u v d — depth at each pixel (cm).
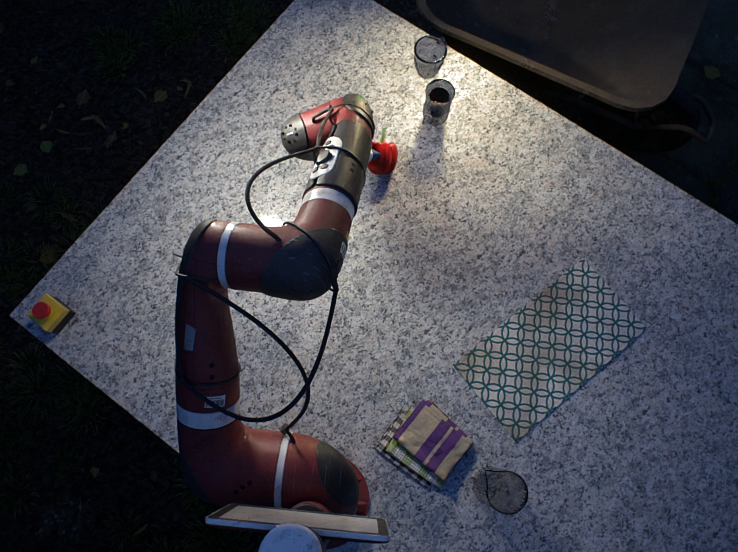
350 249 144.8
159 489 195.7
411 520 128.3
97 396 202.9
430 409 133.2
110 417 201.8
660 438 133.4
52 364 204.8
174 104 234.3
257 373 136.5
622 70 185.3
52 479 196.2
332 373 136.7
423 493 129.8
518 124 154.4
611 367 137.6
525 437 133.2
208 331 87.0
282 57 159.2
